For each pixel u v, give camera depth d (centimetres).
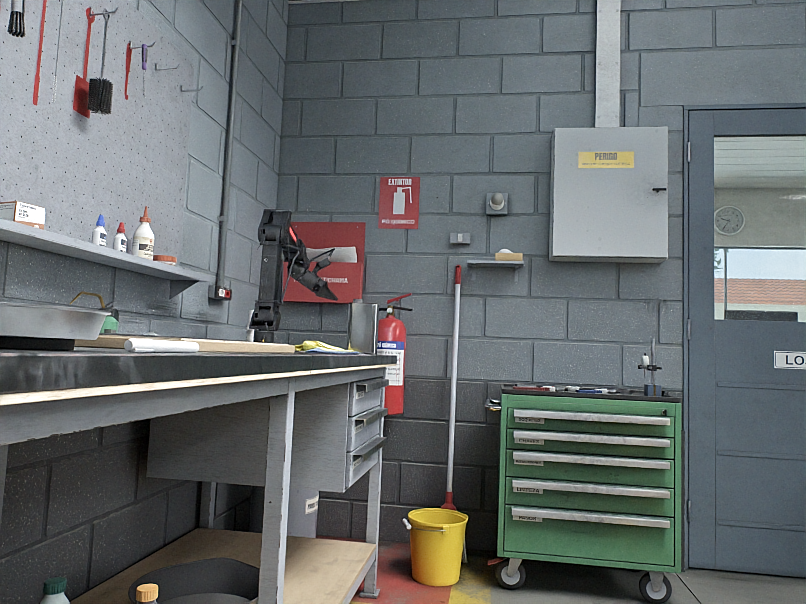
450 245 294.0
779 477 262.4
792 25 279.1
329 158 307.7
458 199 295.6
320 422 181.2
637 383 274.9
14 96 138.8
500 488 231.6
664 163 268.1
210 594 169.4
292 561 199.4
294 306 303.2
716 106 280.5
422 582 234.3
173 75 205.6
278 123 309.6
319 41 314.6
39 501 152.8
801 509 259.9
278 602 119.6
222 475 184.3
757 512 262.4
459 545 236.6
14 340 59.0
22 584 148.0
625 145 271.4
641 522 219.6
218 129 243.8
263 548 120.0
